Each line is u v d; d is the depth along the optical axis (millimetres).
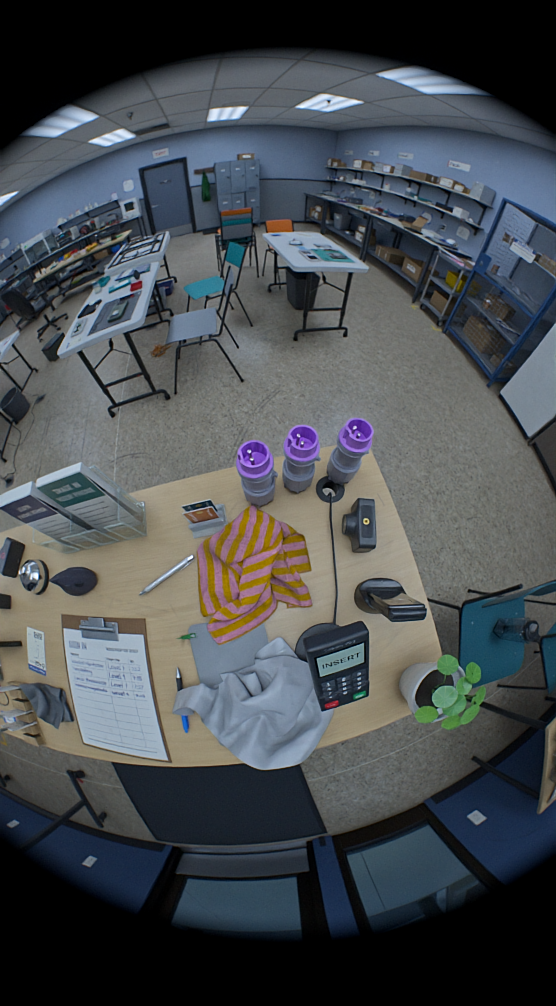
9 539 405
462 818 475
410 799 795
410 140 1112
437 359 2151
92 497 363
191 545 484
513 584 1357
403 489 1594
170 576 460
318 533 503
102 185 1919
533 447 1821
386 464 1657
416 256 2707
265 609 432
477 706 240
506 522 1530
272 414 1773
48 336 2369
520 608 876
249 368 1949
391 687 390
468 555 1438
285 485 514
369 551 471
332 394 1866
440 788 806
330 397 1854
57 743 271
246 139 1951
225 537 474
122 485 1540
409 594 460
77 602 421
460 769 856
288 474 465
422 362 2105
